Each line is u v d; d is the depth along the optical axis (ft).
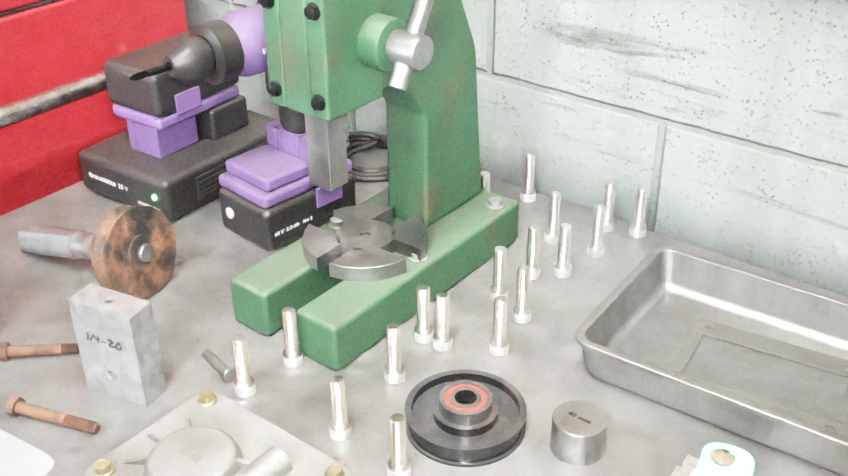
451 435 2.365
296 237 3.204
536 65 3.311
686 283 2.907
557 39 3.217
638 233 3.204
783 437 2.305
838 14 2.632
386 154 3.773
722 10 2.828
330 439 2.401
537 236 2.936
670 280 2.933
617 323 2.726
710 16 2.858
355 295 2.678
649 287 2.878
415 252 2.816
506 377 2.603
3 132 3.579
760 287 2.780
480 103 3.531
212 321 2.832
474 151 3.061
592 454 2.306
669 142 3.115
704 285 2.876
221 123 3.495
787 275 3.048
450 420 2.369
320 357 2.632
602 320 2.640
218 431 2.001
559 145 3.389
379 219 2.979
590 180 3.368
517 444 2.372
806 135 2.826
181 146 3.441
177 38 3.483
